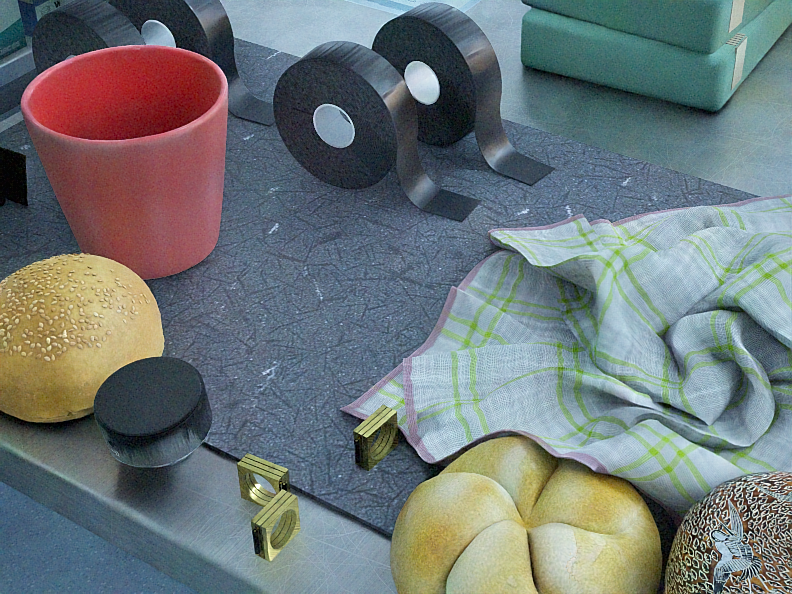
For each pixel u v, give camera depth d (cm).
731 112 85.8
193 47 84.7
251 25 97.7
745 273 61.5
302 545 56.8
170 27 84.8
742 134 83.6
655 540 52.3
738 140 83.0
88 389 61.9
